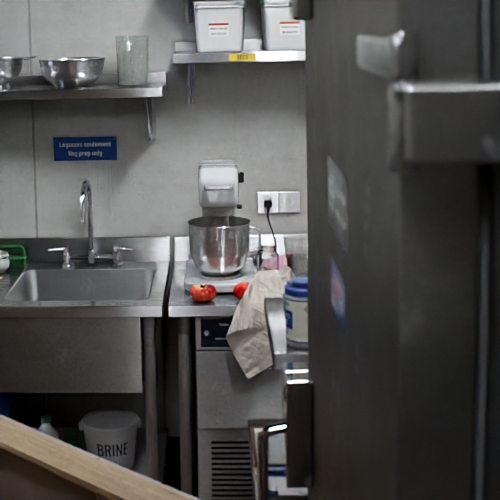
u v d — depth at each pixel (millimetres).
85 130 4396
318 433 1853
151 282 4062
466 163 998
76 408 4506
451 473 1026
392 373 1054
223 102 4344
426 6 988
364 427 1261
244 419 3778
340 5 1435
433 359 1018
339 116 1478
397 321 1023
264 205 4335
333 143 1560
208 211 3910
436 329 1015
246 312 3695
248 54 4038
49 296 4315
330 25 1564
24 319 3767
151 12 4333
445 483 1028
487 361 1021
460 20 987
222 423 3785
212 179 3818
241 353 3714
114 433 3963
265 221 4375
